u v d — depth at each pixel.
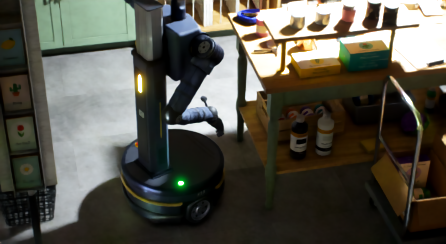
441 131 4.220
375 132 4.661
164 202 4.278
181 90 3.866
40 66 3.391
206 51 3.857
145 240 4.310
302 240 4.329
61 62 5.677
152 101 4.055
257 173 4.761
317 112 4.710
